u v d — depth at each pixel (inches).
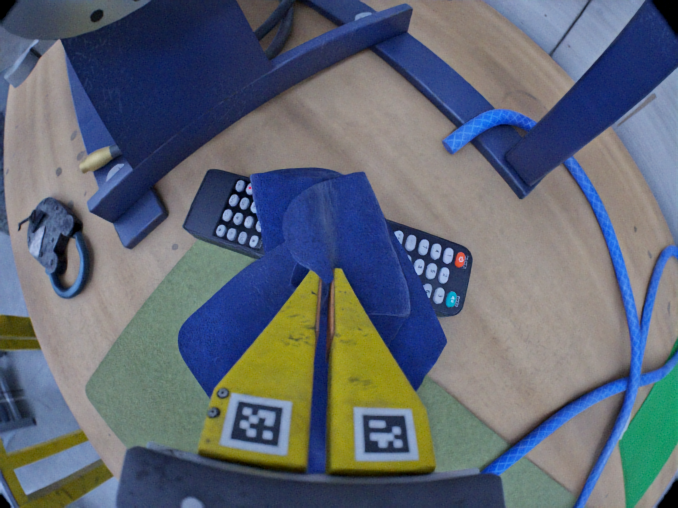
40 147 9.45
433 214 8.97
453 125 9.56
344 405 3.57
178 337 8.00
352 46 8.98
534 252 8.83
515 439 7.74
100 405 7.56
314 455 7.21
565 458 7.50
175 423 7.61
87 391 7.62
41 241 7.99
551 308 8.51
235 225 7.81
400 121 9.53
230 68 6.79
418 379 7.61
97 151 8.04
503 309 8.50
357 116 9.53
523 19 10.64
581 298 8.57
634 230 9.11
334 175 8.83
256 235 7.78
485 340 8.34
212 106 7.57
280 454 2.88
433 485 2.55
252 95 8.29
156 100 6.00
